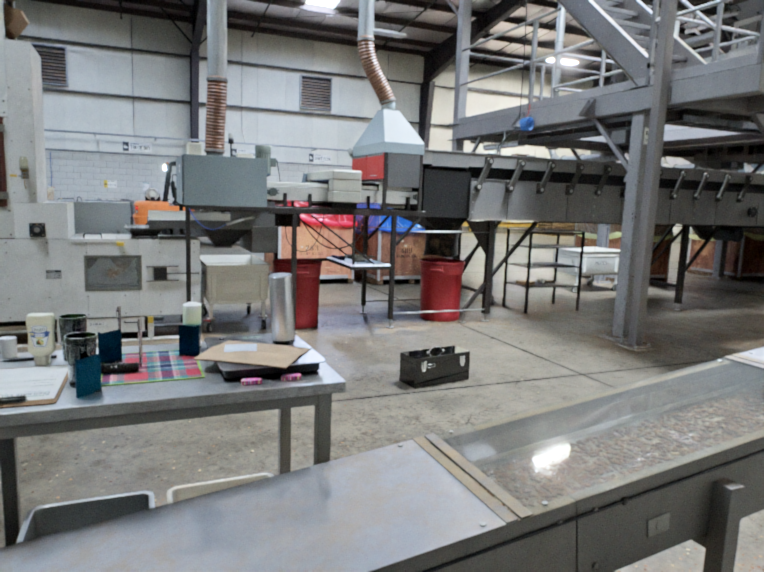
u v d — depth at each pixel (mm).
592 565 1347
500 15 18939
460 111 8870
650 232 5526
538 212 6751
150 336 5404
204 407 1502
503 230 26667
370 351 5240
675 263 14731
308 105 22347
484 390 4264
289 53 21843
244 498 1396
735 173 7908
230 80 21179
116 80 19773
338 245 9158
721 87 4894
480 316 7021
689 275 12160
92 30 19290
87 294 5144
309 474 1487
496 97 25515
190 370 1651
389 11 19853
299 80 22126
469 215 6394
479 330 6253
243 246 6033
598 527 1338
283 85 21930
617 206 7194
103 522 1339
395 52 23436
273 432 3378
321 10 19509
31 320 1635
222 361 1634
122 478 2778
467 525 1228
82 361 1413
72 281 5084
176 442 3198
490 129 8064
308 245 8979
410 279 9464
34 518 1778
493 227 6555
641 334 5676
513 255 15398
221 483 1997
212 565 1159
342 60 22655
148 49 20009
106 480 2754
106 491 2654
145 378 1567
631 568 2222
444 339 5792
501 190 6514
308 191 5745
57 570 1179
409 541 1189
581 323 6813
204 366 1704
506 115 7714
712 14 10631
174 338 5460
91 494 2623
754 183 8082
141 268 5282
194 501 1399
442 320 6625
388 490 1385
